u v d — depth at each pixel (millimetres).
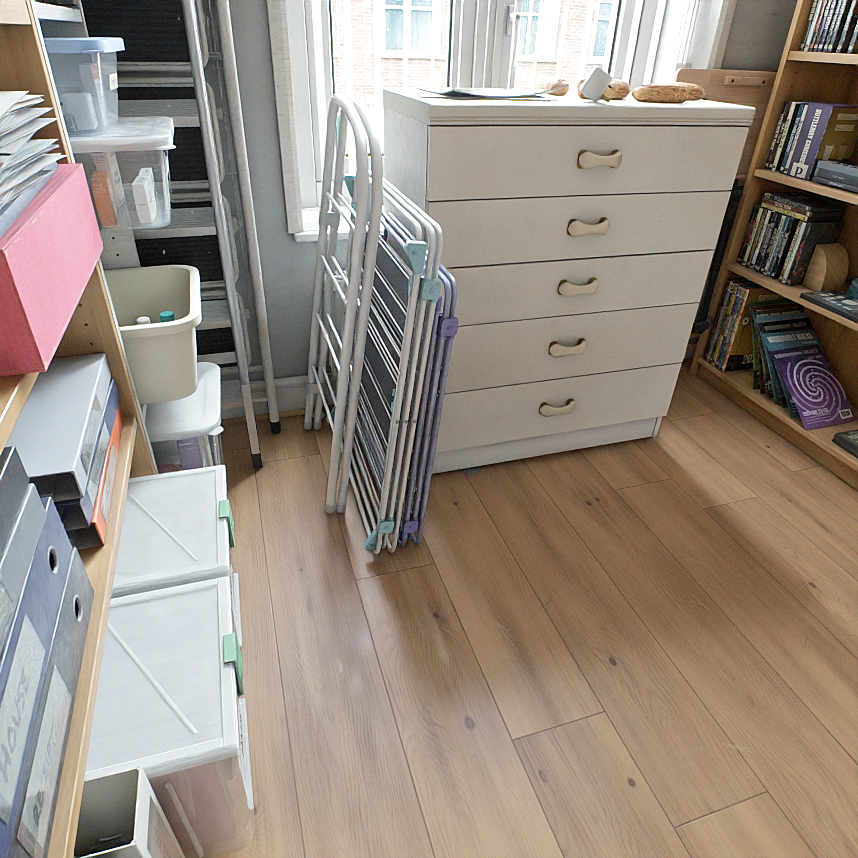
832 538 1503
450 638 1223
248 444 1773
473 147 1197
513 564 1400
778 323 1936
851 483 1682
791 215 1760
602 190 1332
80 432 757
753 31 1717
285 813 935
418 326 1096
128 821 632
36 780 474
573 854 898
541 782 987
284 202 1589
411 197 1332
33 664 505
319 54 1544
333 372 1827
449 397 1512
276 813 935
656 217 1411
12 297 512
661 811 953
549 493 1623
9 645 467
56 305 610
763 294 1954
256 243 1460
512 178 1255
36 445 731
